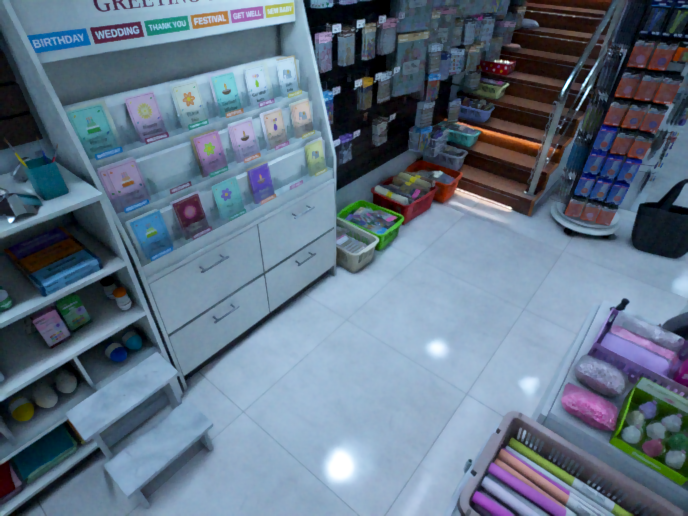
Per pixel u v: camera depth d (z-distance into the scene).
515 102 3.750
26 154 1.478
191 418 1.755
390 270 2.876
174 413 1.772
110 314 1.660
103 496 1.702
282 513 1.666
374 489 1.745
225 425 1.956
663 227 2.955
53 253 1.474
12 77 1.346
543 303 2.648
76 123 1.429
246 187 1.946
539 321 2.524
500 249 3.093
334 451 1.869
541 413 1.131
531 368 2.249
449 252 3.051
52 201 1.305
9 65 1.328
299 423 1.971
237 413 2.006
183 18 1.581
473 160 3.774
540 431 1.052
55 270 1.402
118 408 1.556
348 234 3.021
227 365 2.224
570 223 3.193
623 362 1.169
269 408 2.030
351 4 2.391
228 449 1.866
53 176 1.291
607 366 1.129
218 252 1.885
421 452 1.873
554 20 3.944
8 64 1.325
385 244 3.075
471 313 2.566
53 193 1.310
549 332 2.456
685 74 2.441
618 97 2.664
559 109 2.995
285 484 1.754
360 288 2.725
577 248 3.123
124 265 1.518
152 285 1.676
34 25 1.250
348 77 2.628
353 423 1.977
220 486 1.742
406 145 3.592
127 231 1.567
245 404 2.044
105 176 1.497
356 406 2.048
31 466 1.645
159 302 1.740
